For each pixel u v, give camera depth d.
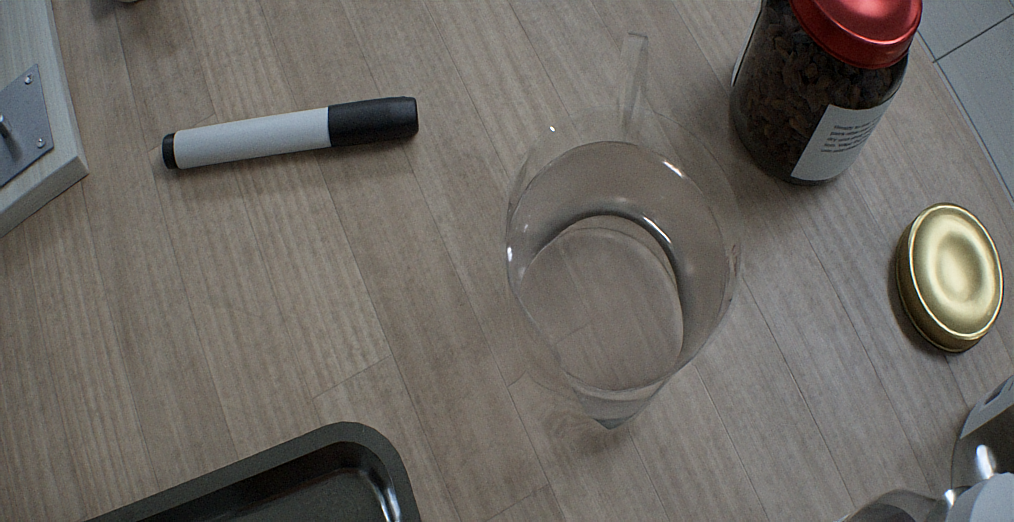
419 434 0.384
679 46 0.454
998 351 0.400
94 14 0.459
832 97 0.371
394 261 0.411
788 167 0.432
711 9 0.463
